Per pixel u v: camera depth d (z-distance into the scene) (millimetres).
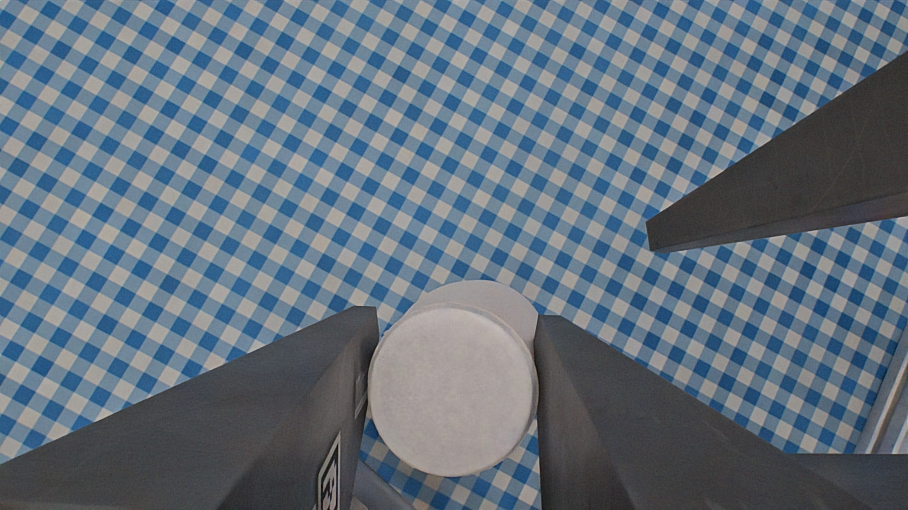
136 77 365
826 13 415
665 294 382
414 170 375
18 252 347
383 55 381
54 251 349
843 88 410
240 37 374
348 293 363
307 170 368
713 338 382
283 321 357
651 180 389
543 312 373
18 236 348
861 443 378
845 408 385
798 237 395
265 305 357
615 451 68
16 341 342
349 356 111
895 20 420
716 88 401
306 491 84
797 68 408
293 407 77
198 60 369
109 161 358
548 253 377
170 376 348
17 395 339
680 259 385
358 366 121
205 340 352
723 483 62
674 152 393
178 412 74
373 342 139
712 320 383
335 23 380
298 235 364
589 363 102
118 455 62
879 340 392
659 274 383
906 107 66
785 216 80
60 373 342
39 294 346
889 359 392
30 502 53
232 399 79
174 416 73
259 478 64
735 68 404
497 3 393
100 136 359
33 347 342
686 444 71
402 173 374
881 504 75
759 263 390
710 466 65
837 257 396
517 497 359
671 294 382
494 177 379
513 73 388
